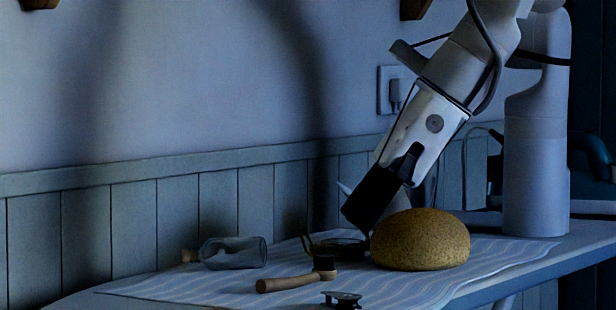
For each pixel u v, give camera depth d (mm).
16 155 1674
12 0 1655
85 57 1771
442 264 1712
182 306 1493
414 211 1745
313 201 2241
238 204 2065
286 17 2161
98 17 1789
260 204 2113
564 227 2056
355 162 2348
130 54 1847
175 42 1928
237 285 1619
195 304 1499
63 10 1732
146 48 1875
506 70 2866
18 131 1675
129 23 1842
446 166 2637
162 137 1914
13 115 1666
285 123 2173
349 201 1637
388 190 1578
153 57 1889
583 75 3094
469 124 2702
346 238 1852
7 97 1656
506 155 2050
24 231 1683
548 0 1598
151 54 1885
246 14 2070
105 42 1803
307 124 2227
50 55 1716
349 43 2326
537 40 2003
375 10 2395
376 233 1746
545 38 1997
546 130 2016
